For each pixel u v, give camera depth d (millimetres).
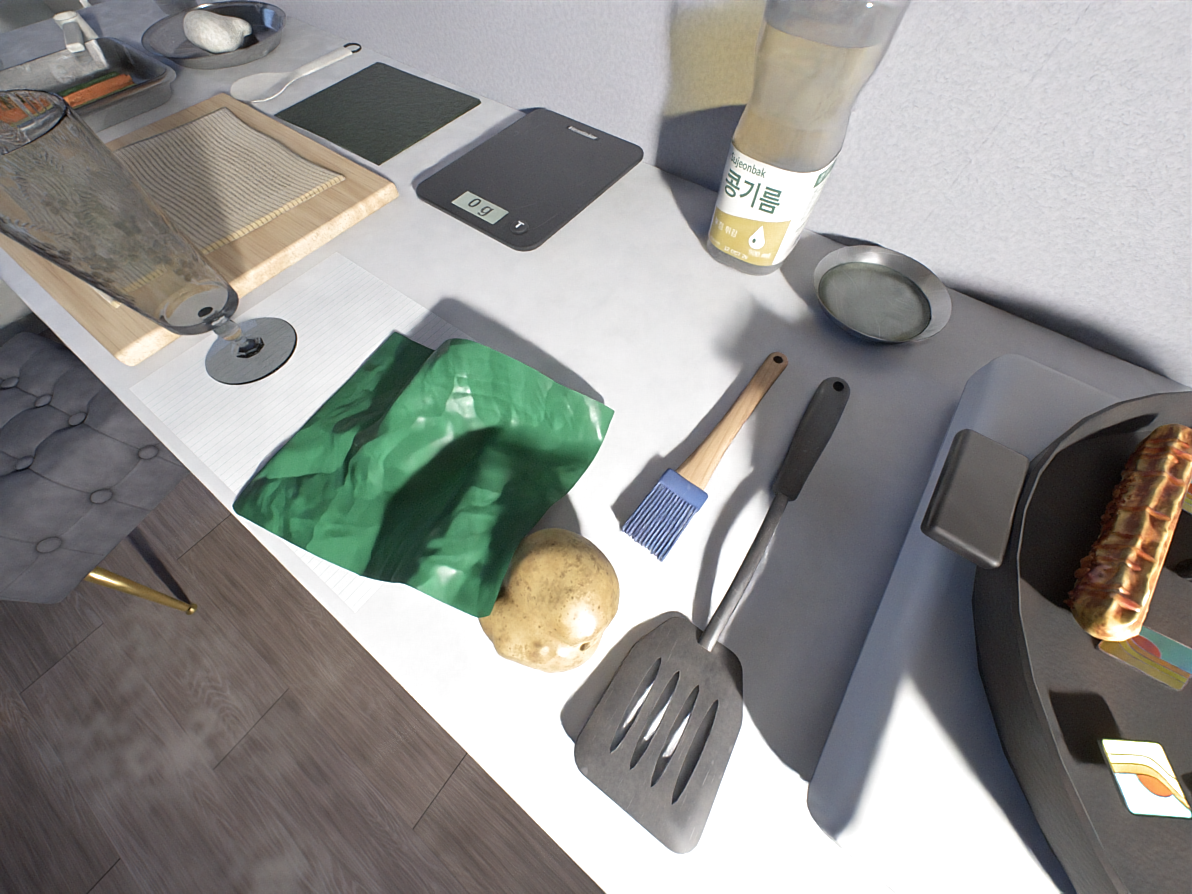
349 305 375
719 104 394
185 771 853
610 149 461
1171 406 225
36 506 679
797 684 240
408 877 780
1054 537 214
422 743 875
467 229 425
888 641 214
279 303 376
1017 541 183
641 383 337
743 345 355
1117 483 228
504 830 811
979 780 179
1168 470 207
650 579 266
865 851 169
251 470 300
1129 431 240
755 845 207
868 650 224
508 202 417
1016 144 298
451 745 874
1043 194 309
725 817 212
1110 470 232
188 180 428
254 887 774
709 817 212
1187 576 200
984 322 368
